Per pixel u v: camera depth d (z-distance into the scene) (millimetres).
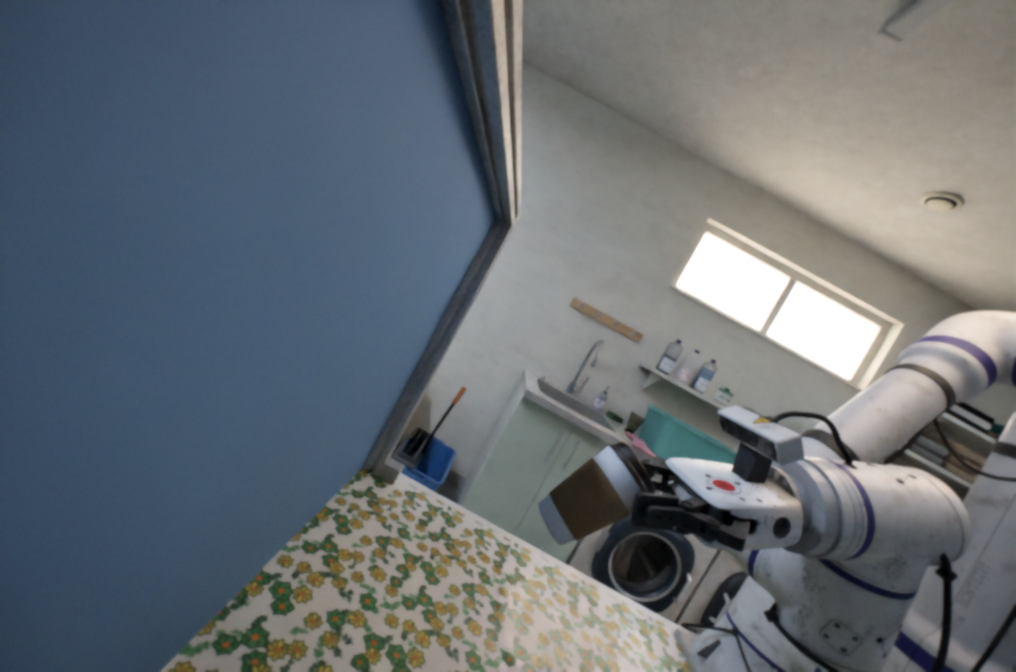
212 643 424
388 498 826
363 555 649
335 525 679
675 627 929
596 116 2456
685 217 2464
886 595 392
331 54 190
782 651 722
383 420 827
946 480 2371
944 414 2169
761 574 489
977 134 1426
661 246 2476
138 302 161
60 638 218
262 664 431
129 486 210
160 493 239
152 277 161
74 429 162
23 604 182
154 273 161
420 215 415
